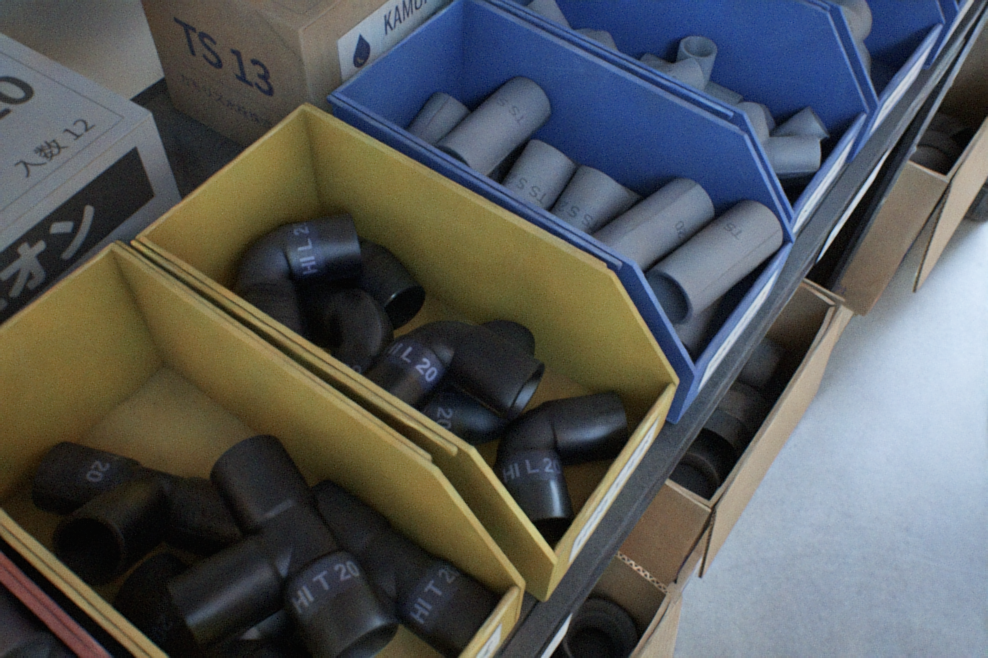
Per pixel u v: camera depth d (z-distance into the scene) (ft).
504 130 1.685
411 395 1.349
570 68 1.682
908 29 2.088
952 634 5.027
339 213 1.696
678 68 1.830
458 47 1.810
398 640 1.337
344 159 1.560
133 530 1.238
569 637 2.764
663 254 1.568
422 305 1.656
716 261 1.513
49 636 1.134
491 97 1.732
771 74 1.915
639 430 1.390
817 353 3.126
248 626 1.177
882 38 2.141
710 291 1.506
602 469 1.516
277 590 1.178
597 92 1.681
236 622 1.159
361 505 1.362
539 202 1.656
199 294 1.353
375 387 1.220
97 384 1.465
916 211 3.441
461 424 1.446
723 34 1.920
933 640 5.003
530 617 1.384
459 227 1.496
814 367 3.211
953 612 5.100
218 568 1.169
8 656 1.162
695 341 1.567
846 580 5.177
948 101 4.375
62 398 1.413
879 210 3.322
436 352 1.391
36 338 1.303
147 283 1.342
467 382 1.388
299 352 1.251
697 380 1.505
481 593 1.288
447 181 1.451
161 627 1.235
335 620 1.137
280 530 1.210
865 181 2.016
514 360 1.380
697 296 1.487
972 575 5.232
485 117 1.683
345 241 1.506
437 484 1.168
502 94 1.725
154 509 1.294
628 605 2.701
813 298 3.261
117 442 1.500
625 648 2.736
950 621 5.069
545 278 1.453
